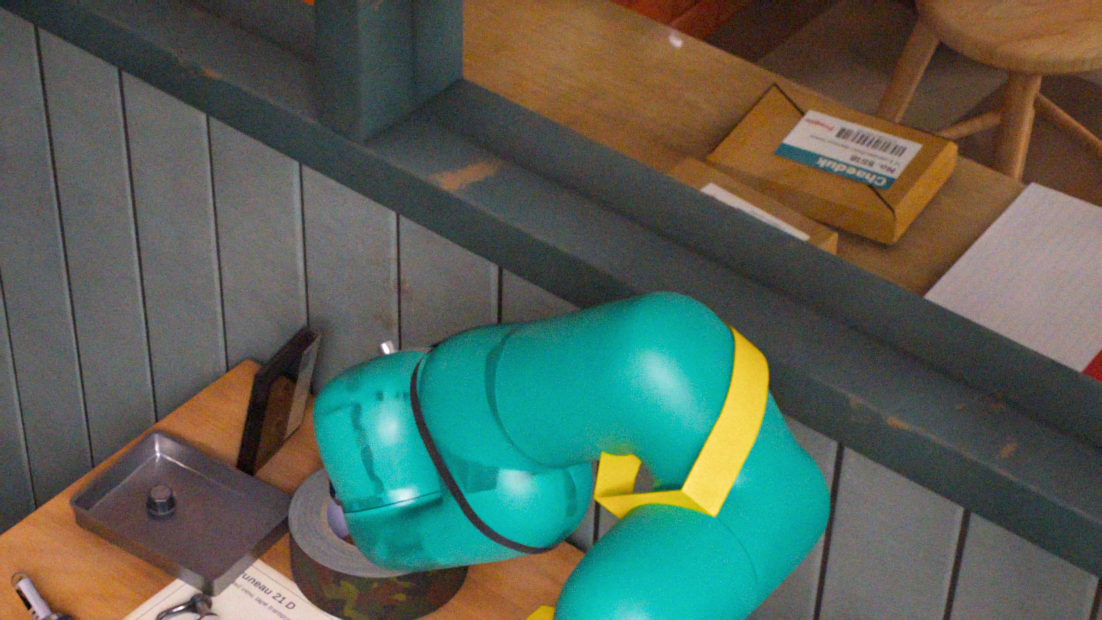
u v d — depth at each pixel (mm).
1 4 2162
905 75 3300
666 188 1883
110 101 2147
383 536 1498
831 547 1831
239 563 1975
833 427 1748
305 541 1936
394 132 1945
